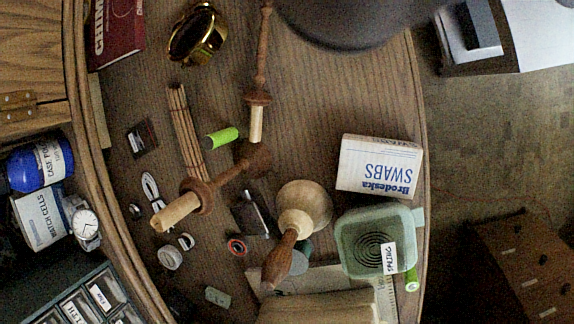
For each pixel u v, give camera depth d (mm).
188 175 387
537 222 629
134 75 379
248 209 333
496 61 388
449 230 928
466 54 650
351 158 267
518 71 317
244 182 359
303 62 299
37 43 143
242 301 426
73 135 194
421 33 805
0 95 109
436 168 898
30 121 141
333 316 294
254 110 300
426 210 295
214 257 415
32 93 142
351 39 63
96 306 183
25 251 250
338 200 326
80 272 189
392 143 258
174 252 430
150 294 240
